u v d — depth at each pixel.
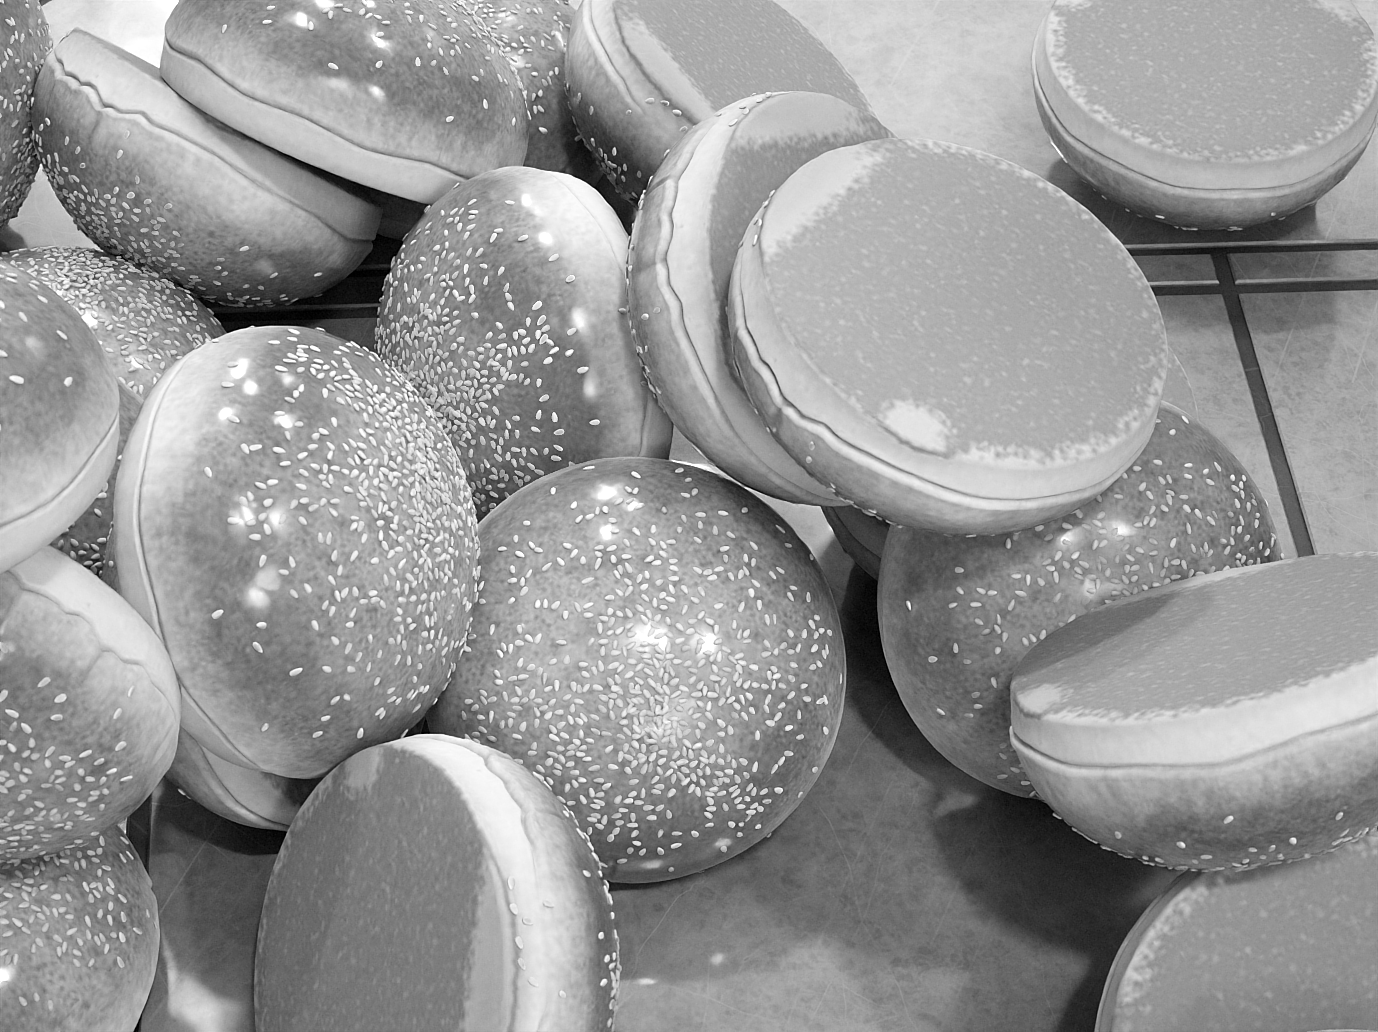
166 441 0.692
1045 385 0.716
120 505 0.695
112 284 0.859
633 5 0.904
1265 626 0.697
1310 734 0.653
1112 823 0.678
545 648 0.747
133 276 0.867
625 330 0.792
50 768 0.662
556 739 0.746
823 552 0.866
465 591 0.734
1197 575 0.759
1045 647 0.729
